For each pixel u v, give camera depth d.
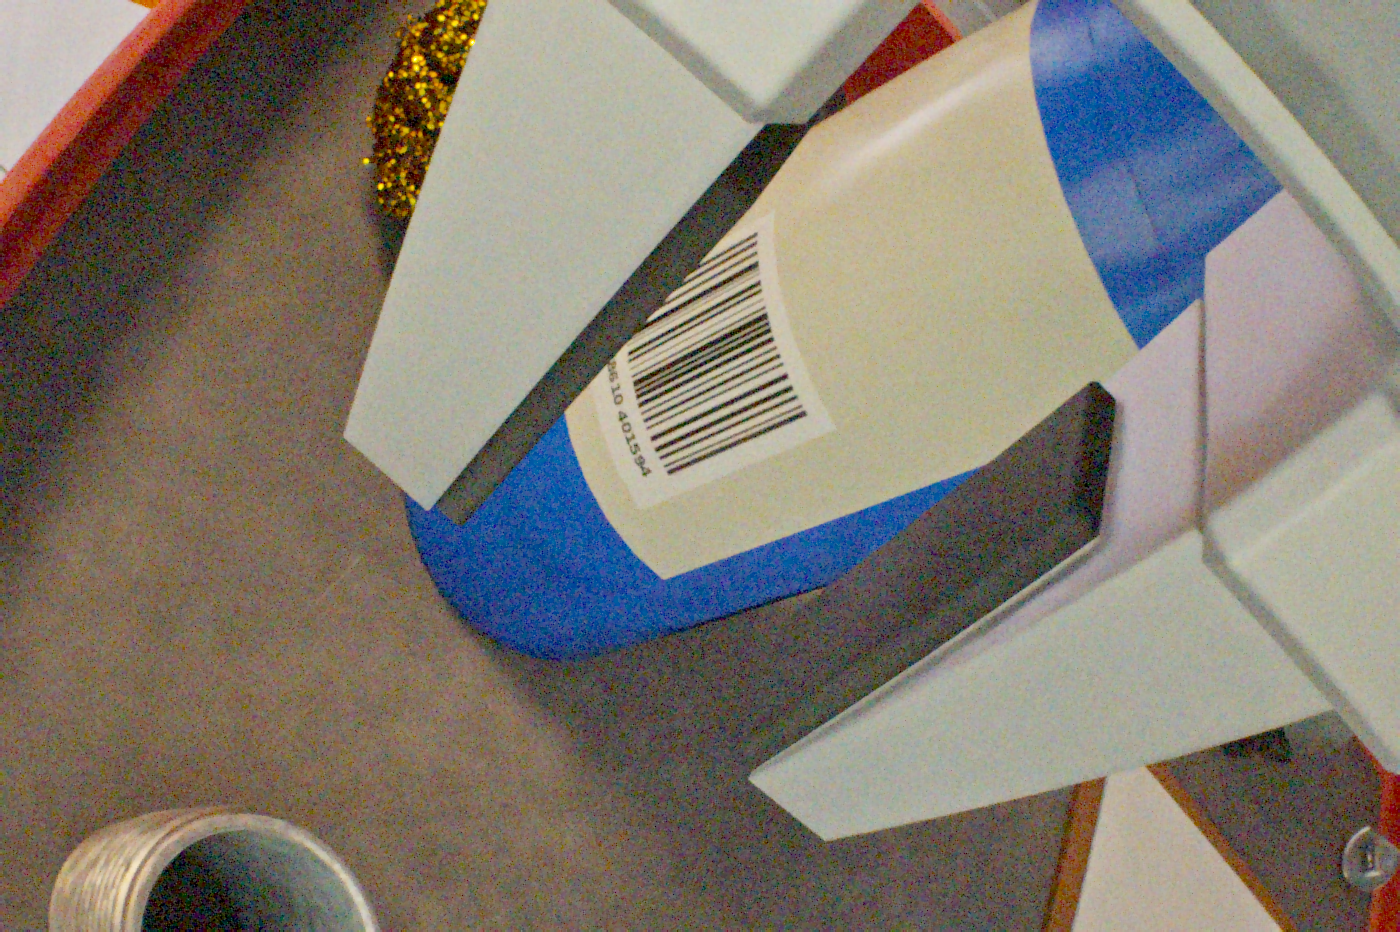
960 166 0.124
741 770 0.226
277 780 0.168
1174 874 0.314
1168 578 0.053
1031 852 0.278
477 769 0.190
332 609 0.181
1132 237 0.112
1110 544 0.057
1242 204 0.104
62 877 0.135
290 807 0.168
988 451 0.133
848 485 0.144
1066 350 0.121
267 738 0.168
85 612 0.155
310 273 0.194
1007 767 0.065
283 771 0.169
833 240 0.135
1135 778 0.311
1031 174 0.118
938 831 0.258
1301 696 0.054
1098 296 0.116
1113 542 0.057
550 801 0.197
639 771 0.211
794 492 0.148
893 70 0.300
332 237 0.199
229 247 0.185
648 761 0.213
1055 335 0.120
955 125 0.125
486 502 0.180
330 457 0.188
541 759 0.199
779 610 0.244
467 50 0.182
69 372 0.162
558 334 0.059
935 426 0.133
